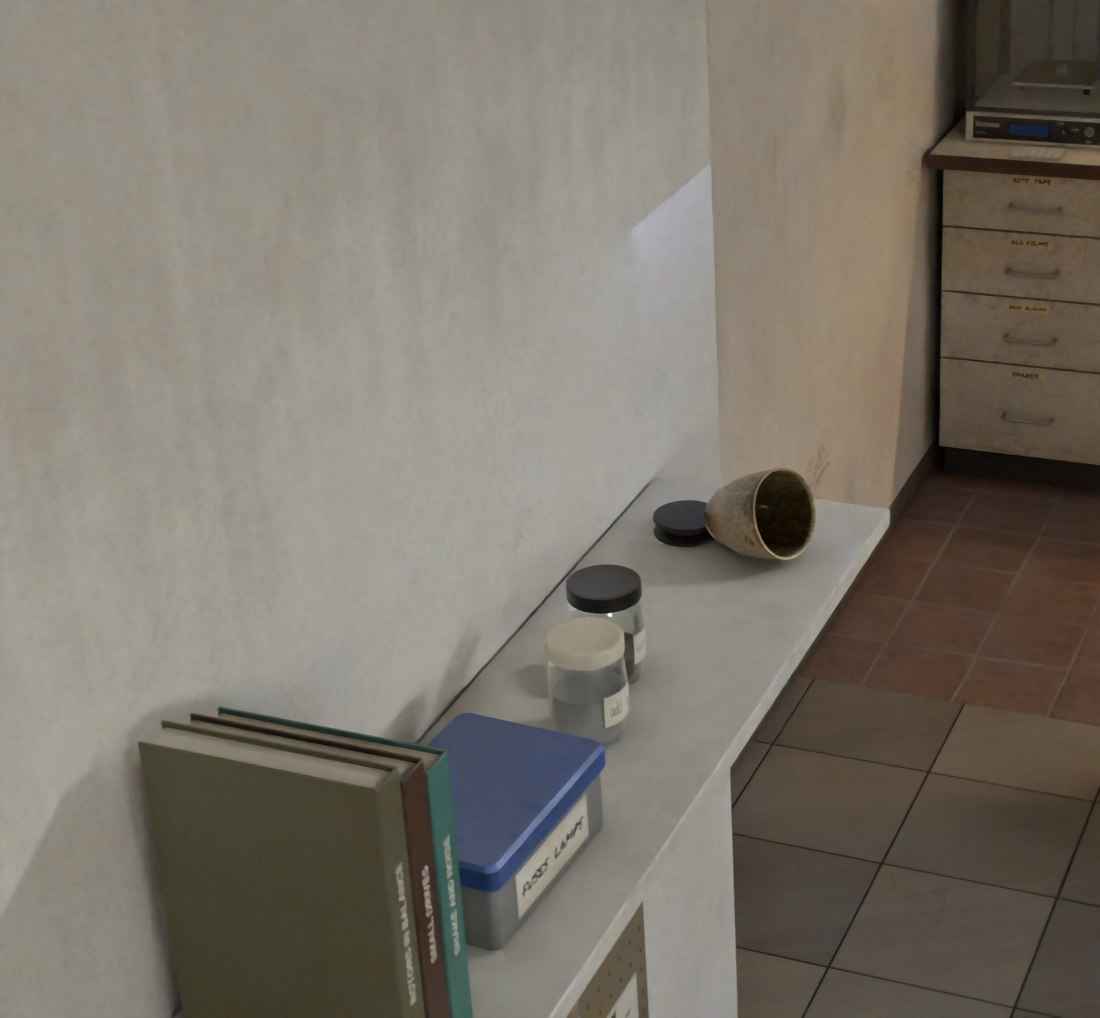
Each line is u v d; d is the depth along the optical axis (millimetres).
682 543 1968
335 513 1543
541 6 1748
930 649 4986
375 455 1587
